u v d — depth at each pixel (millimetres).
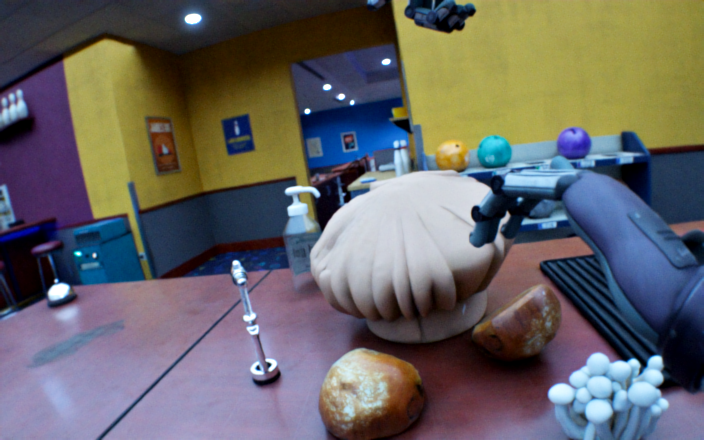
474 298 462
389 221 409
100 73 3259
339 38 4159
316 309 602
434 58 2187
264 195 4804
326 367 429
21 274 3483
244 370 444
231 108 4570
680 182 2107
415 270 362
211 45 4390
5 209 3893
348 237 429
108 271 3253
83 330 631
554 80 2101
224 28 3950
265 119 4544
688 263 139
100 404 388
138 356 508
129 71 3527
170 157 4213
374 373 309
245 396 389
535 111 2172
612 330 374
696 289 121
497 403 317
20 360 517
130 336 583
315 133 15830
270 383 409
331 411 301
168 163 4166
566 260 603
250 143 4649
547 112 2160
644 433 224
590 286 497
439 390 354
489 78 2166
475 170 2149
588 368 240
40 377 458
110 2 2613
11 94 3386
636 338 347
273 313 610
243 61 4390
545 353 376
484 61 2144
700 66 1884
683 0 1792
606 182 182
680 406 246
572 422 242
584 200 176
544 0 1979
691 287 125
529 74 2119
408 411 300
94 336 596
